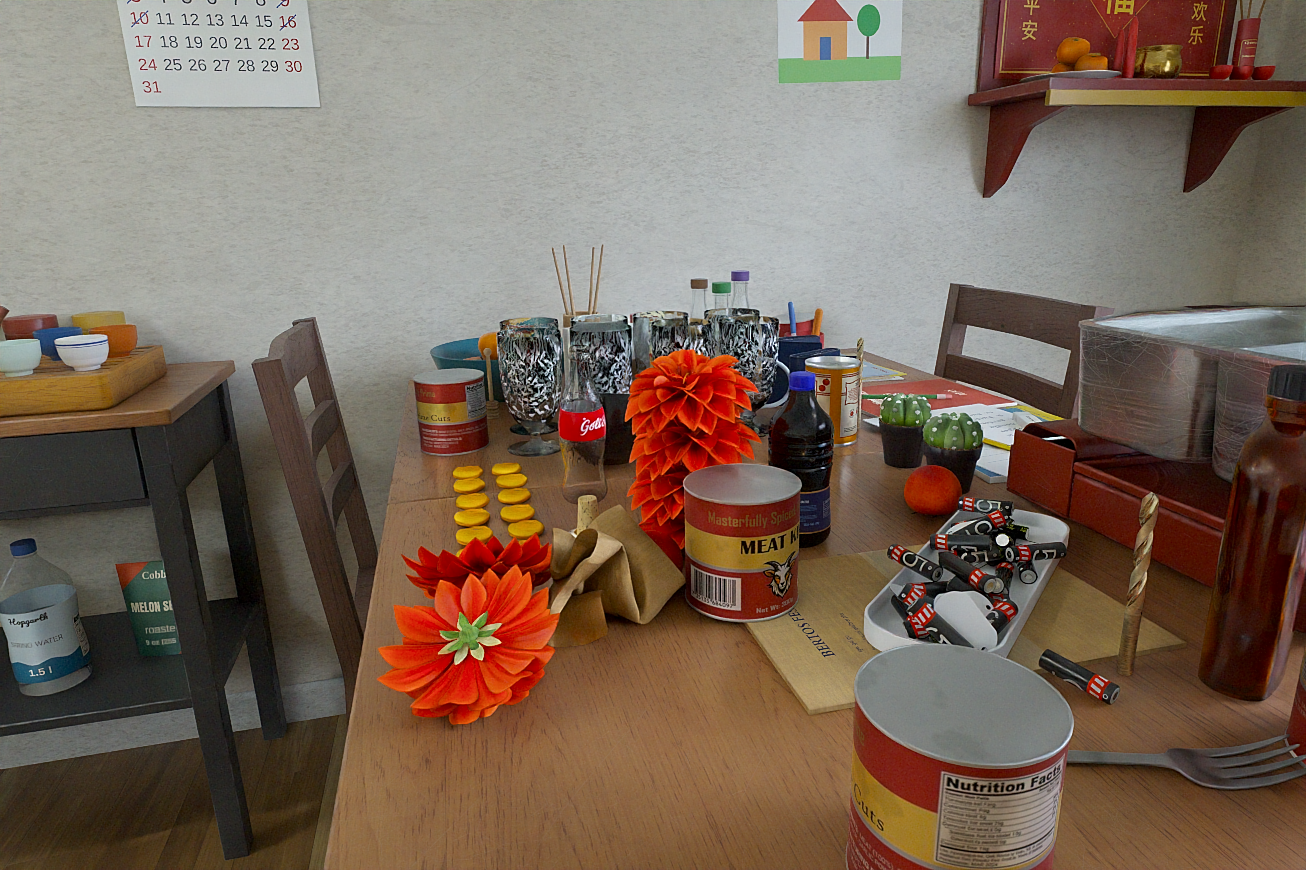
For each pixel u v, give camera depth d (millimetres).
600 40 1573
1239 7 1898
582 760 489
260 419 1600
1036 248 1932
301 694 1757
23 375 1183
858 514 856
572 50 1565
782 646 600
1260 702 529
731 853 417
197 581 1270
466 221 1599
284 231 1523
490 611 578
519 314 1672
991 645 568
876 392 1360
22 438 1146
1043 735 347
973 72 1778
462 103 1542
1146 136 1927
